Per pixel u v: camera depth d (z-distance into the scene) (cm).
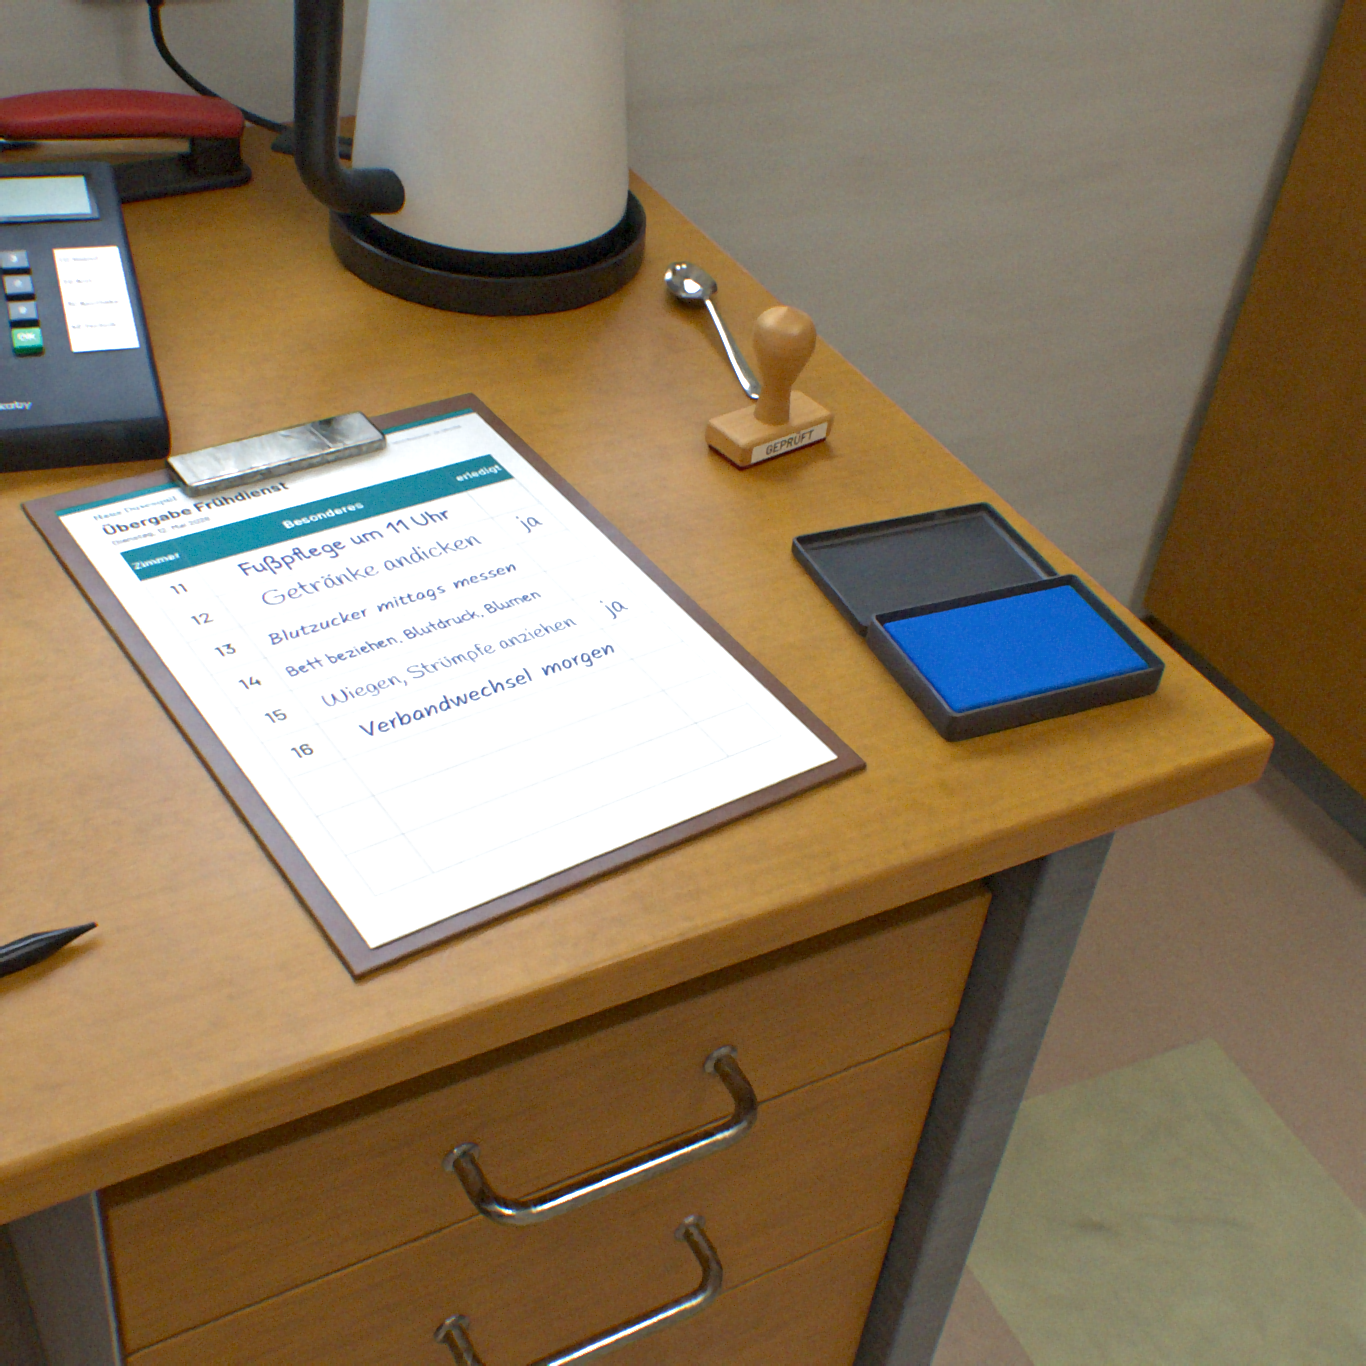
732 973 81.8
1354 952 175.1
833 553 86.2
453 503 85.8
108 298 90.0
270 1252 76.0
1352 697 175.0
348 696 74.4
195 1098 59.1
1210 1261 146.4
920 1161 101.2
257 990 62.7
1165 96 157.3
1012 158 152.9
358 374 94.6
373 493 85.7
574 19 94.5
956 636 80.3
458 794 70.6
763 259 146.3
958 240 155.5
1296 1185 153.1
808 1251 100.7
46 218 92.9
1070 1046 162.2
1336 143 161.8
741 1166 91.3
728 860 70.0
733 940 68.1
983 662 79.0
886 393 162.3
